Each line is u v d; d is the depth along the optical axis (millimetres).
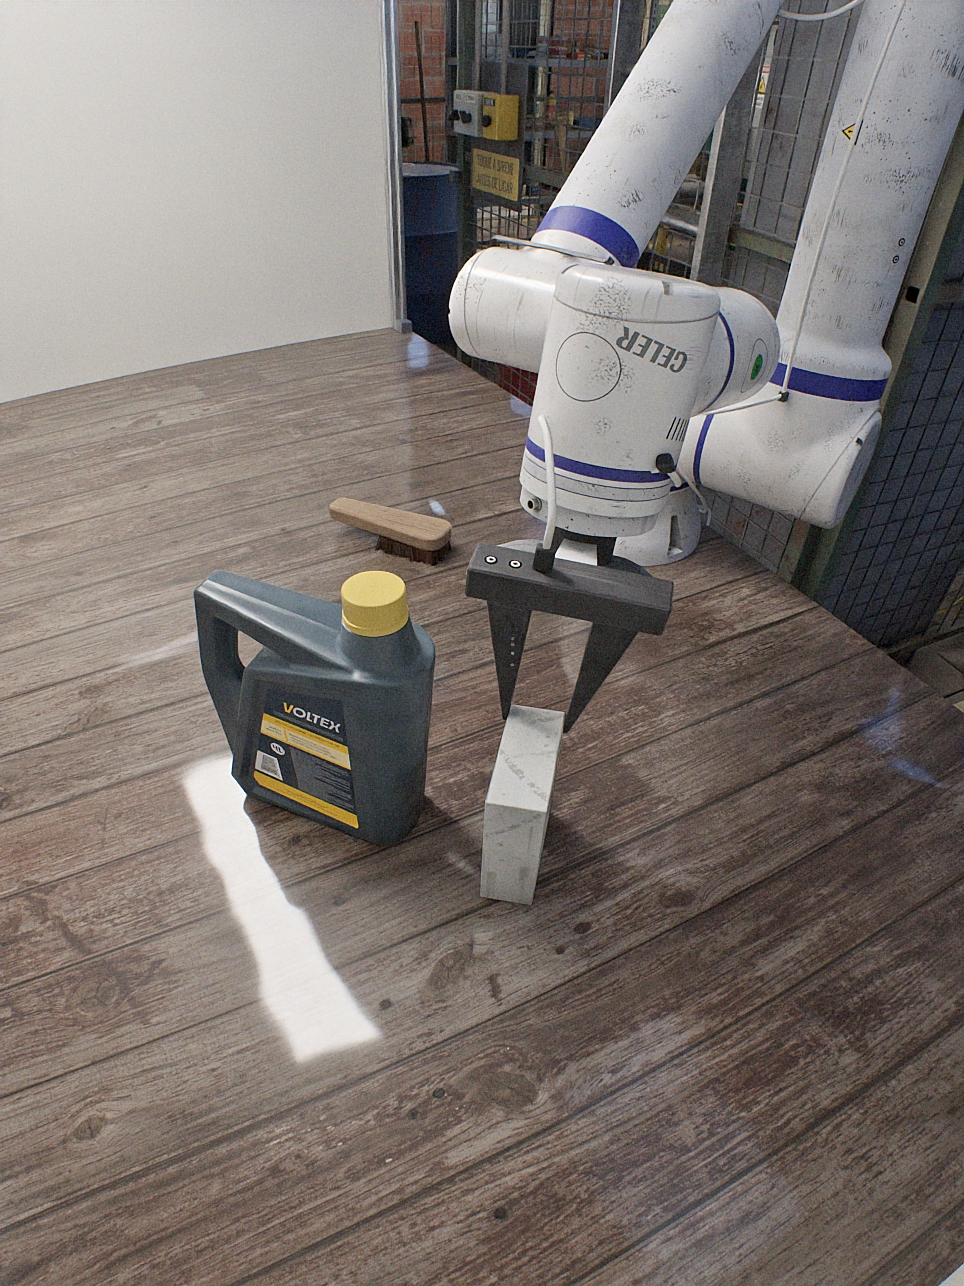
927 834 729
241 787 763
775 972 626
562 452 484
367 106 1477
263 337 1715
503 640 610
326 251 1647
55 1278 454
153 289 1537
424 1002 612
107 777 786
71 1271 458
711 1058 573
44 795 766
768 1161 513
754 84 1223
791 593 1028
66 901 674
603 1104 548
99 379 1606
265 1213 489
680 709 864
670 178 597
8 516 1183
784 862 710
